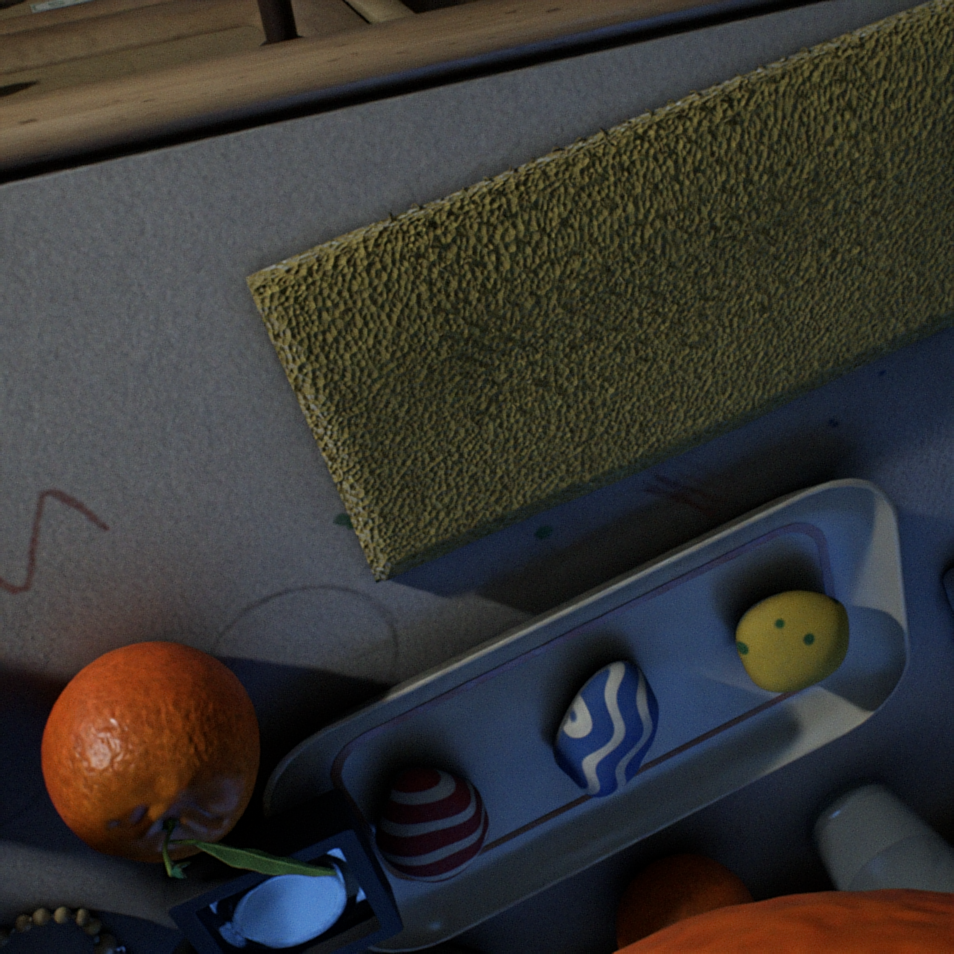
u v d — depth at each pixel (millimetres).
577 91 331
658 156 342
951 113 364
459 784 442
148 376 333
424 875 451
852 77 349
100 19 458
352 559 393
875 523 455
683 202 351
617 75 332
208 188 310
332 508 379
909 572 497
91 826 339
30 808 404
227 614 388
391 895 448
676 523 435
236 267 324
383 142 320
